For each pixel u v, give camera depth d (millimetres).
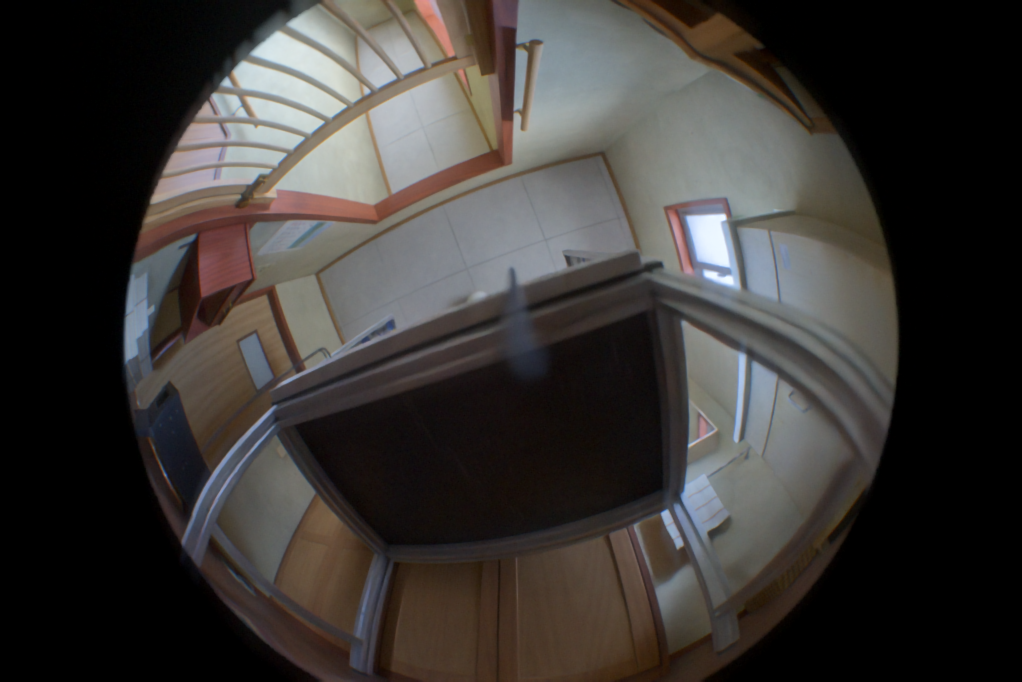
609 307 437
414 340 468
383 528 659
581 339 491
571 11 202
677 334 439
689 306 330
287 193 749
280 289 1611
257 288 1318
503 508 612
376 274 2155
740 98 323
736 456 1010
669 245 1593
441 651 360
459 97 1704
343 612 465
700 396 1674
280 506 976
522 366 87
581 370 507
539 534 628
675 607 510
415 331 463
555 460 567
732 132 540
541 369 506
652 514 579
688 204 1154
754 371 566
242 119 126
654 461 578
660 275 426
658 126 1015
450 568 739
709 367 1555
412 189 1601
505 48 386
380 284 2180
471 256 2130
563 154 1718
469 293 2213
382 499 614
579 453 562
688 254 1470
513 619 490
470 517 624
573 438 550
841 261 128
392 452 564
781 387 438
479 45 381
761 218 462
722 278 1267
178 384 450
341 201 1207
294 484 1195
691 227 1347
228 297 559
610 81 653
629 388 520
